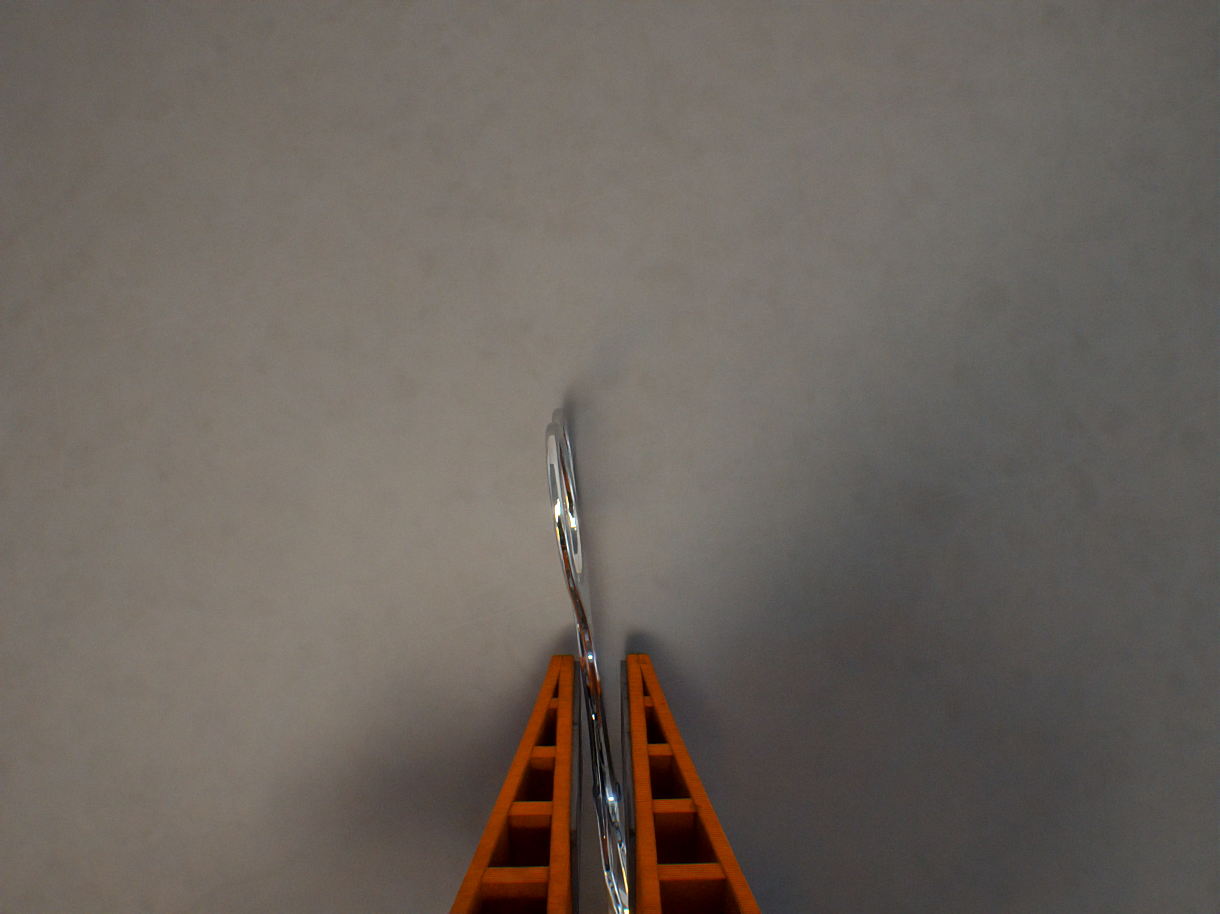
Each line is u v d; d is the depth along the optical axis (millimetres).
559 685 173
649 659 180
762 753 194
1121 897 191
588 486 197
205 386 201
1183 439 193
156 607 200
